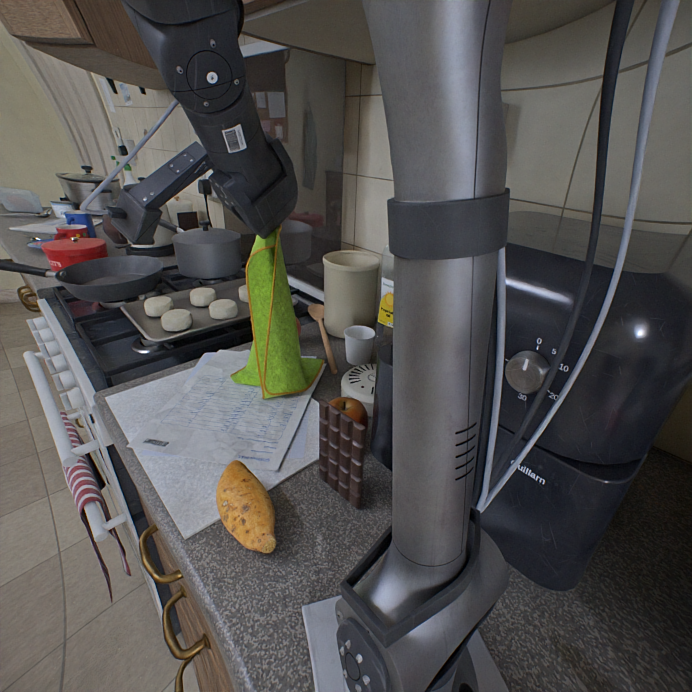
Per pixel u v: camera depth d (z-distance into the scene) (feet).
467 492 0.665
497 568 0.848
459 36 0.385
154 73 3.541
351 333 2.491
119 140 6.252
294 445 1.762
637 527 1.478
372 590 0.764
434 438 0.599
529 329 0.954
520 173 1.966
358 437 1.330
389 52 0.418
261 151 1.337
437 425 0.589
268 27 1.755
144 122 5.525
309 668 1.035
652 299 0.825
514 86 1.861
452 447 0.605
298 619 1.138
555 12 1.553
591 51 1.647
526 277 0.958
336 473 1.515
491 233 0.483
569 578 1.126
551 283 0.918
